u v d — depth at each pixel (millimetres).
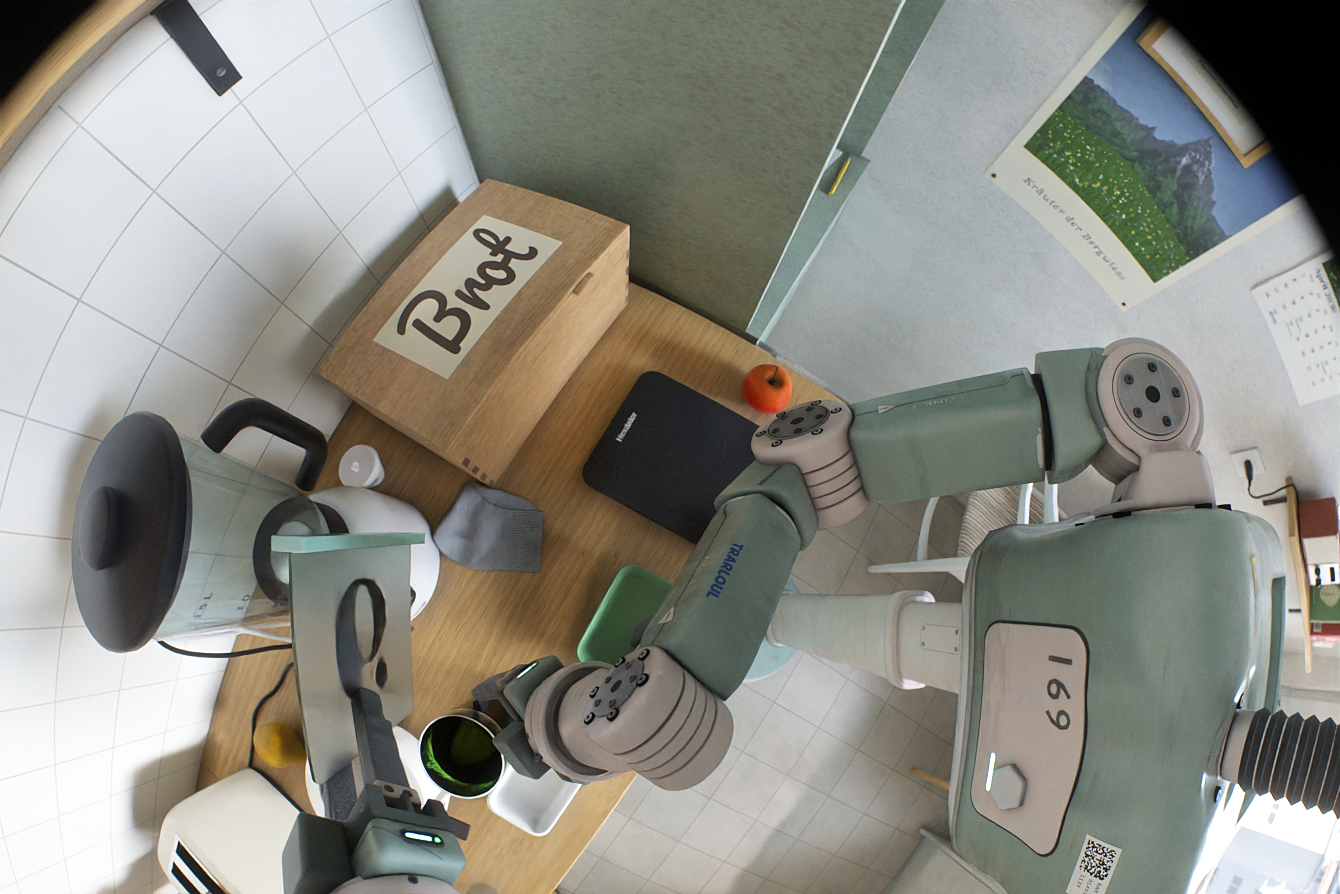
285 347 366
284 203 245
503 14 174
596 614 479
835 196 537
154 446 153
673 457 504
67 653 227
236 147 160
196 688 459
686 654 195
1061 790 149
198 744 493
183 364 258
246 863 353
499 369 374
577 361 512
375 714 226
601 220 379
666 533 520
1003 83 226
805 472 252
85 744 262
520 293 376
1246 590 67
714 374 526
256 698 513
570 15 170
